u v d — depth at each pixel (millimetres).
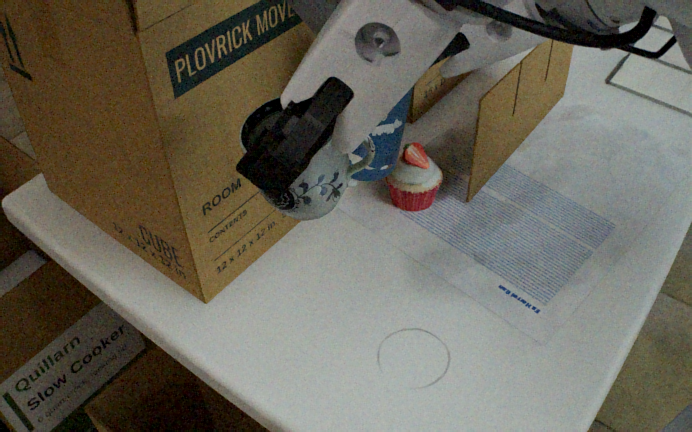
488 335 656
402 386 617
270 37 601
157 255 707
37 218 801
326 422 591
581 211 782
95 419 933
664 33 1104
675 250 735
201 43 533
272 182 376
